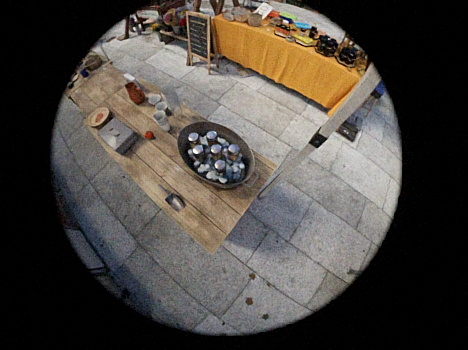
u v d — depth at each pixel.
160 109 1.182
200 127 0.961
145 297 1.356
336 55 1.703
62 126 2.285
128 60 2.947
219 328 1.241
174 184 0.953
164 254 1.544
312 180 1.858
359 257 1.468
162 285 1.417
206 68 2.730
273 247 1.566
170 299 1.361
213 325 1.256
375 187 1.797
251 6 2.229
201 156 0.825
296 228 1.638
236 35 2.164
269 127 2.180
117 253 1.532
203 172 0.893
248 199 0.912
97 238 1.587
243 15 2.097
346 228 1.614
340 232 1.600
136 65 2.850
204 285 1.425
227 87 2.514
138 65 2.846
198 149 0.811
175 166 1.002
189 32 2.239
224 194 0.925
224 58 2.853
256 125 2.198
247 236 1.616
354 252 1.498
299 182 1.851
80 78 1.456
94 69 1.498
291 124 2.198
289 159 1.976
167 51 3.013
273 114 2.275
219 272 1.476
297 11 4.088
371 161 1.950
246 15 1.993
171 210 0.890
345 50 1.549
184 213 0.883
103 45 3.408
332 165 1.934
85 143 2.118
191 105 2.362
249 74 2.632
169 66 2.786
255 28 1.969
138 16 3.058
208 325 1.255
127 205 1.752
